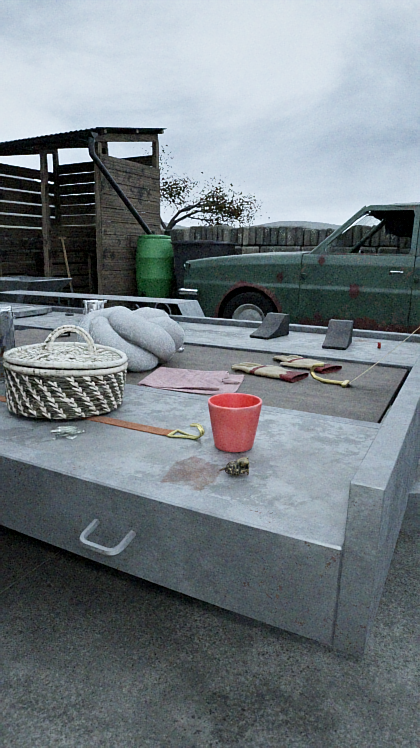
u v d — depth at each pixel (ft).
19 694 3.234
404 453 2.495
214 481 2.777
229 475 2.854
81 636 3.775
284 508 2.487
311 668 3.497
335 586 2.023
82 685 3.326
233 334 7.805
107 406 3.859
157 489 2.461
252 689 3.319
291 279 14.594
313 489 2.691
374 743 2.916
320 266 14.145
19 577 4.460
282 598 2.158
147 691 3.292
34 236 24.136
